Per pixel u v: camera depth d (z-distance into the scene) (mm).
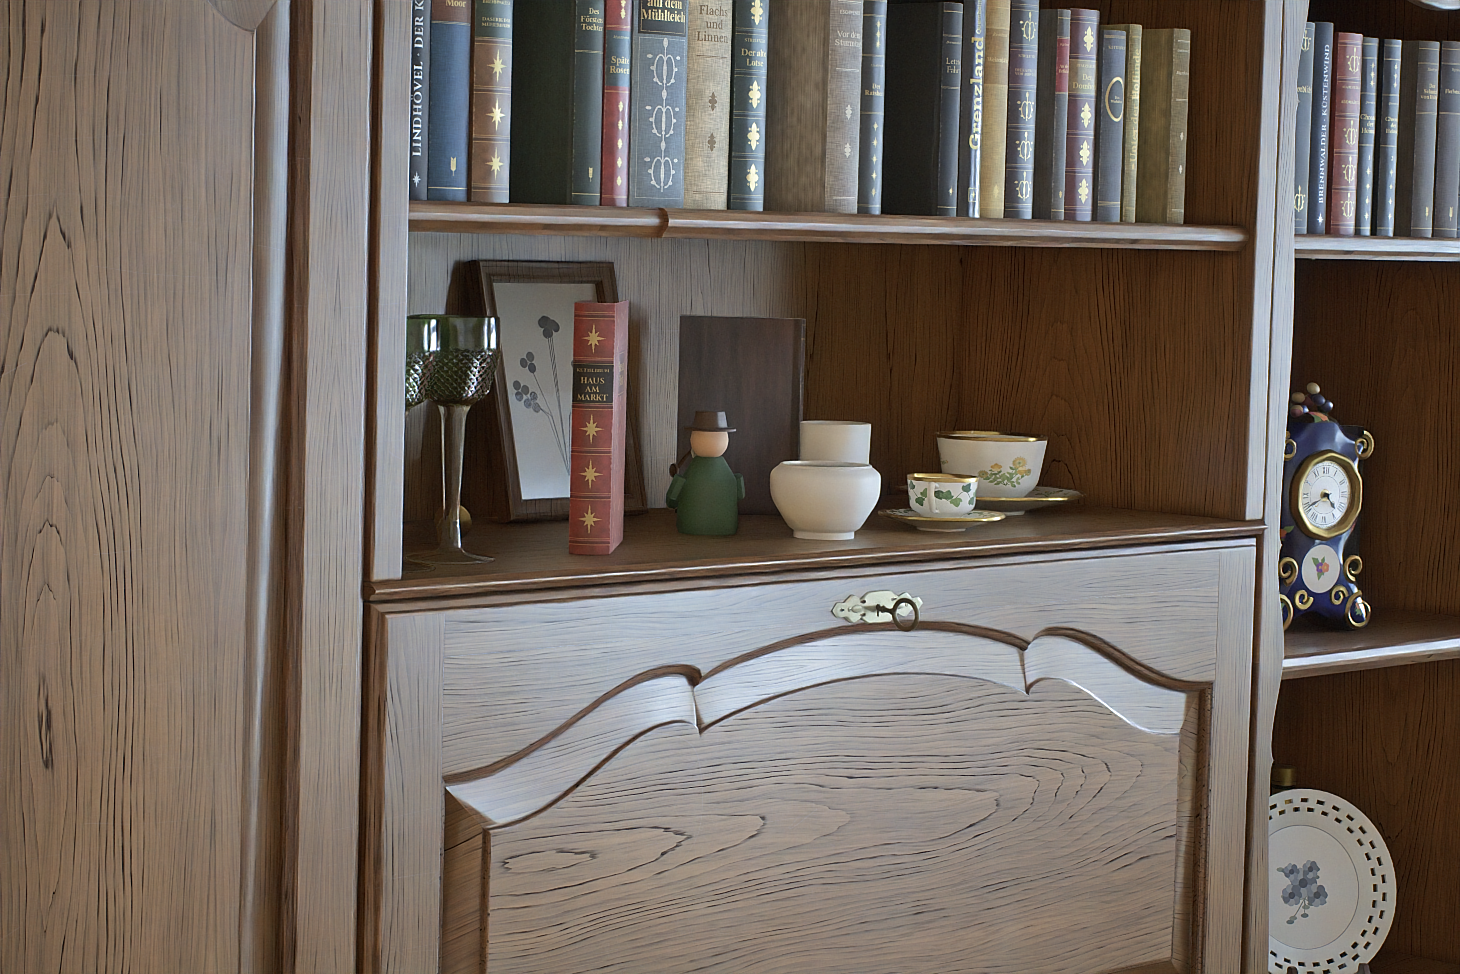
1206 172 3268
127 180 2314
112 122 2302
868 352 3410
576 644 2635
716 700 2758
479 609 2563
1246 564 3239
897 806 2914
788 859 2822
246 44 2375
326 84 2425
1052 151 3070
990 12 2992
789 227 2775
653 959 2720
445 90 2563
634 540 2879
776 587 2788
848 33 2860
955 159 2967
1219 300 3261
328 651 2463
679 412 3157
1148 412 3329
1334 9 3816
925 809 2939
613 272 3130
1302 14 3242
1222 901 3250
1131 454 3346
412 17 2537
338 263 2444
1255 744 3274
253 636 2422
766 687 2797
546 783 2632
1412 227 3476
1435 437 3737
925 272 3461
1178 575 3166
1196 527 3181
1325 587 3514
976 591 2965
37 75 2258
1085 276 3381
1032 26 3028
